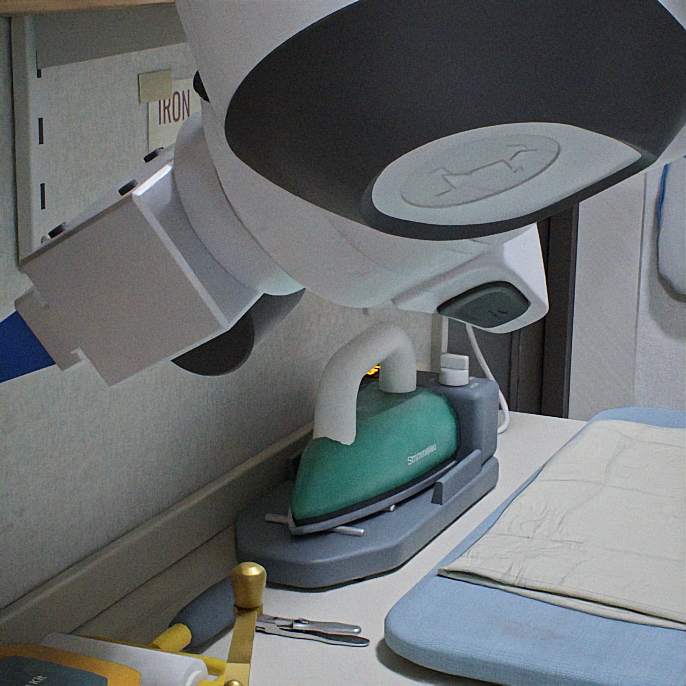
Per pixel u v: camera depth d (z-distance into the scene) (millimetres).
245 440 1361
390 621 1088
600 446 1418
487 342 2335
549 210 380
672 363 2567
